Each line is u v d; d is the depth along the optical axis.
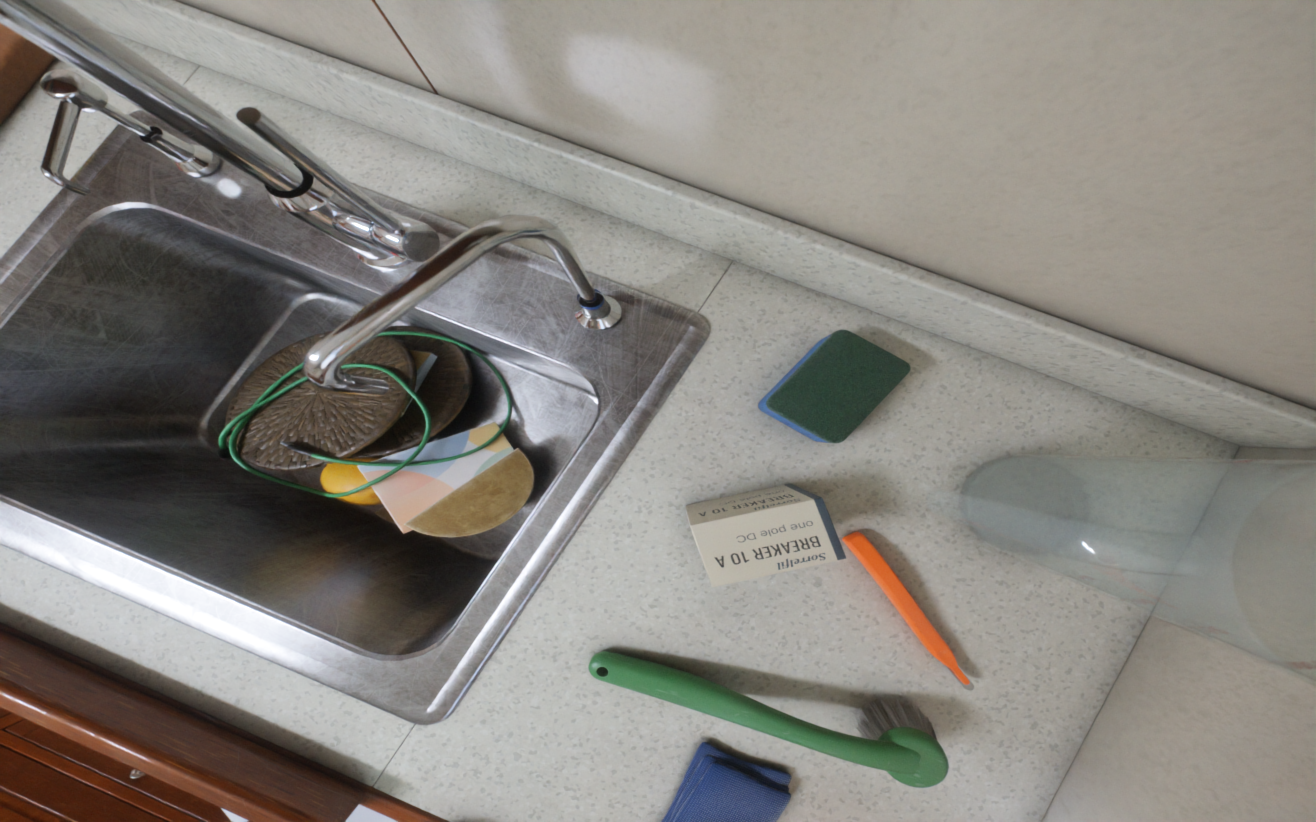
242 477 0.433
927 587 0.284
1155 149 0.138
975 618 0.282
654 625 0.282
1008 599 0.283
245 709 0.278
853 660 0.279
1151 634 0.276
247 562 0.320
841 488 0.291
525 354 0.333
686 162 0.237
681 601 0.284
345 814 0.253
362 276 0.307
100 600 0.286
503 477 0.402
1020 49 0.125
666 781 0.272
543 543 0.286
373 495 0.391
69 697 0.257
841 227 0.241
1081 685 0.277
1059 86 0.131
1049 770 0.271
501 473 0.402
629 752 0.274
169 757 0.247
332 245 0.310
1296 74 0.108
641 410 0.294
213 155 0.313
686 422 0.297
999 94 0.140
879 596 0.284
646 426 0.295
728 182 0.240
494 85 0.234
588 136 0.247
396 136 0.319
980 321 0.261
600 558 0.287
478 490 0.390
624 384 0.298
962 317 0.264
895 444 0.294
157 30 0.297
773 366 0.301
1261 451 0.282
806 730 0.244
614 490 0.292
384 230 0.238
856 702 0.276
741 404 0.298
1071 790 0.265
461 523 0.379
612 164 0.254
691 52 0.168
